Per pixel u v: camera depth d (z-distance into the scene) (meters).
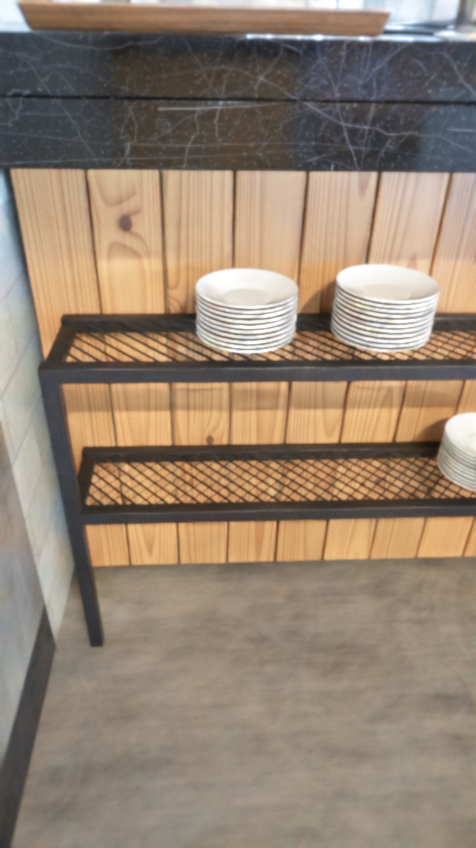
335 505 0.880
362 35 0.547
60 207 0.772
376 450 1.000
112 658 1.013
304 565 1.195
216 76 0.531
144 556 1.147
